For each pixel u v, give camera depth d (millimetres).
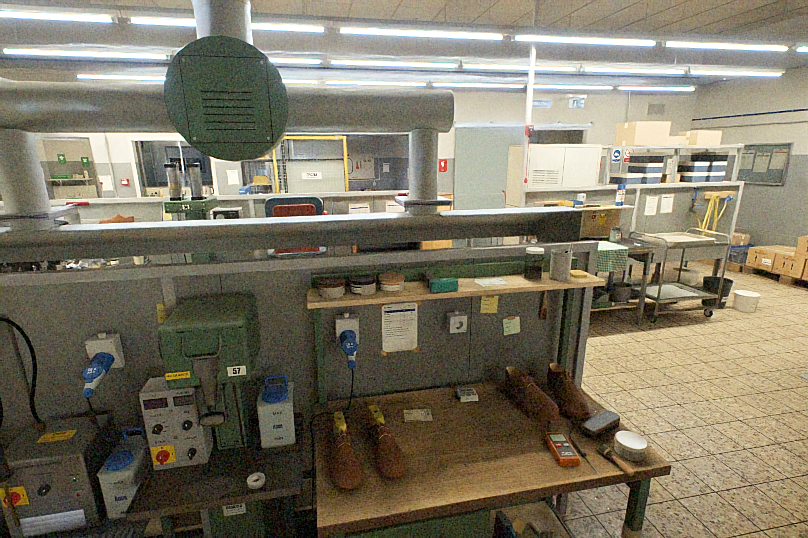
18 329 1345
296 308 1622
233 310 1325
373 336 1719
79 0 5117
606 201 4672
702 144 5037
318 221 1592
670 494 2313
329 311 1652
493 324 1817
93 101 1356
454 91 6843
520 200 4573
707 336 4265
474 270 1644
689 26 6471
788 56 6232
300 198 3955
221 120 1435
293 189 6851
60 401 1538
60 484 1339
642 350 3980
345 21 3412
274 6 5381
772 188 6556
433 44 6590
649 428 2862
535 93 7117
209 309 1336
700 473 2461
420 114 1570
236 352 1252
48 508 1353
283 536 2083
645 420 2947
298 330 1647
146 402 1337
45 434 1421
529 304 1826
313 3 5283
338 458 1311
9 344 1453
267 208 3937
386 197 4399
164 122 1424
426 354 1790
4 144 1355
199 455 1425
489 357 1857
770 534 2070
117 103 1369
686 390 3310
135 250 1834
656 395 3247
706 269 6659
